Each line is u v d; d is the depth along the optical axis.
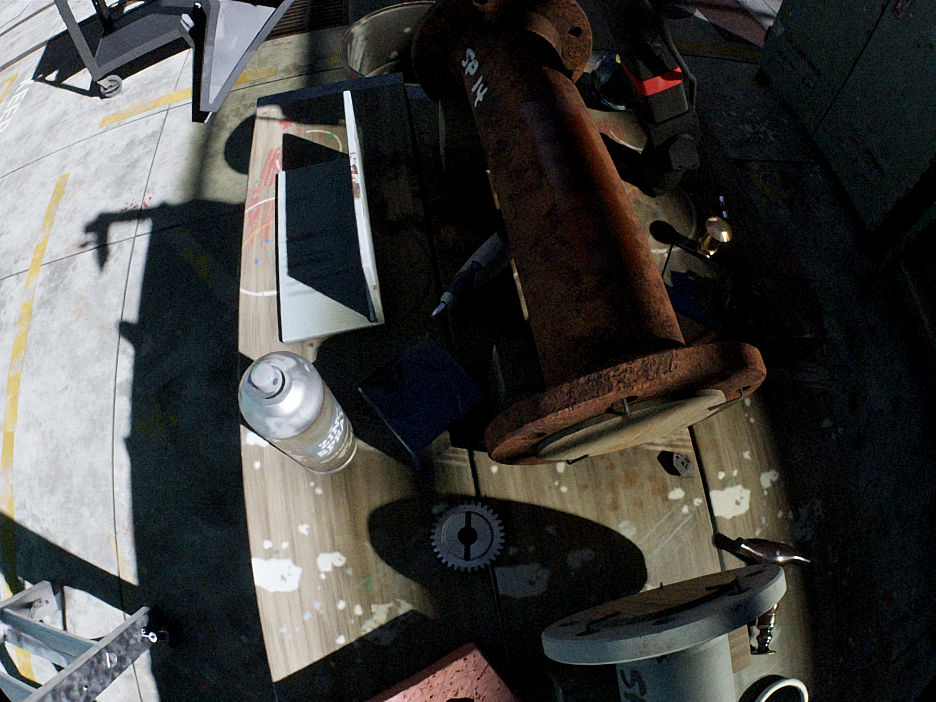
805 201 1.640
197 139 1.690
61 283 1.426
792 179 1.682
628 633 0.263
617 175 0.428
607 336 0.347
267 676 0.985
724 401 0.349
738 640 0.334
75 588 1.017
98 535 1.095
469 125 0.556
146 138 1.710
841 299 1.461
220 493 1.177
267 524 0.451
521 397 0.439
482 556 0.441
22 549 1.036
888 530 1.119
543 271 0.391
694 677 0.268
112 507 1.135
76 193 1.601
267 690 0.968
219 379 1.305
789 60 1.640
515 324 0.545
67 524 1.095
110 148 1.699
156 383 1.289
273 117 0.676
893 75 1.106
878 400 1.304
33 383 1.268
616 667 0.315
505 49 0.479
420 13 1.127
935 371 1.158
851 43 1.250
